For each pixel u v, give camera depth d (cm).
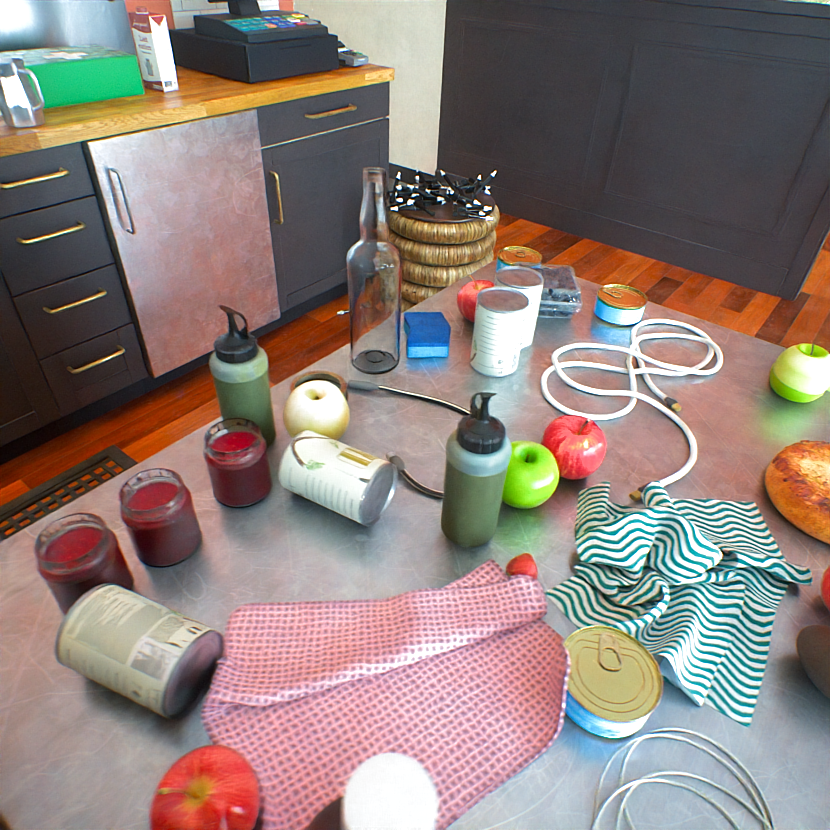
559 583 63.0
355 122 229.4
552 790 47.7
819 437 83.2
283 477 67.6
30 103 148.0
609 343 100.4
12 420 175.3
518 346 89.7
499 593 59.9
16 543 64.3
